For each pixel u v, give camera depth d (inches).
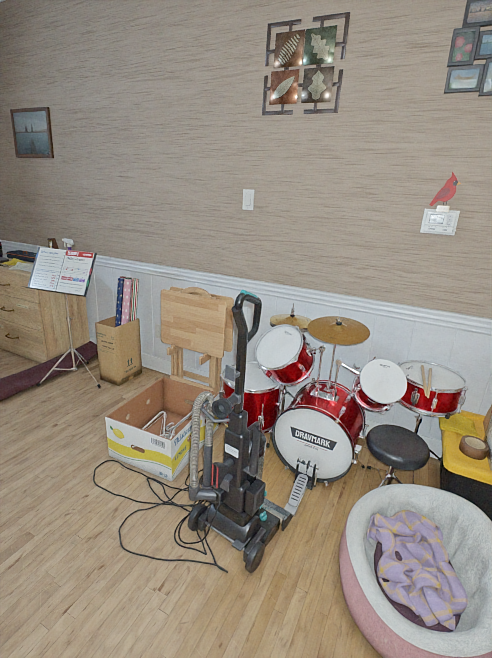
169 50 82.93
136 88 89.68
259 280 89.27
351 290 79.63
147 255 103.32
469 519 52.70
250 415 73.72
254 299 45.08
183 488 67.82
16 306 108.50
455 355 73.20
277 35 71.31
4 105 112.80
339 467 68.33
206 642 44.41
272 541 58.46
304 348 69.44
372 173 71.15
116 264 108.60
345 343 64.06
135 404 80.42
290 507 64.66
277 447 74.03
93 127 99.22
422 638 39.49
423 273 72.07
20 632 44.09
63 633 44.34
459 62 59.57
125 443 71.91
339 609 48.95
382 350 79.78
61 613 46.49
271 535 57.78
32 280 95.36
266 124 77.78
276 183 80.47
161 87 86.51
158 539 57.66
